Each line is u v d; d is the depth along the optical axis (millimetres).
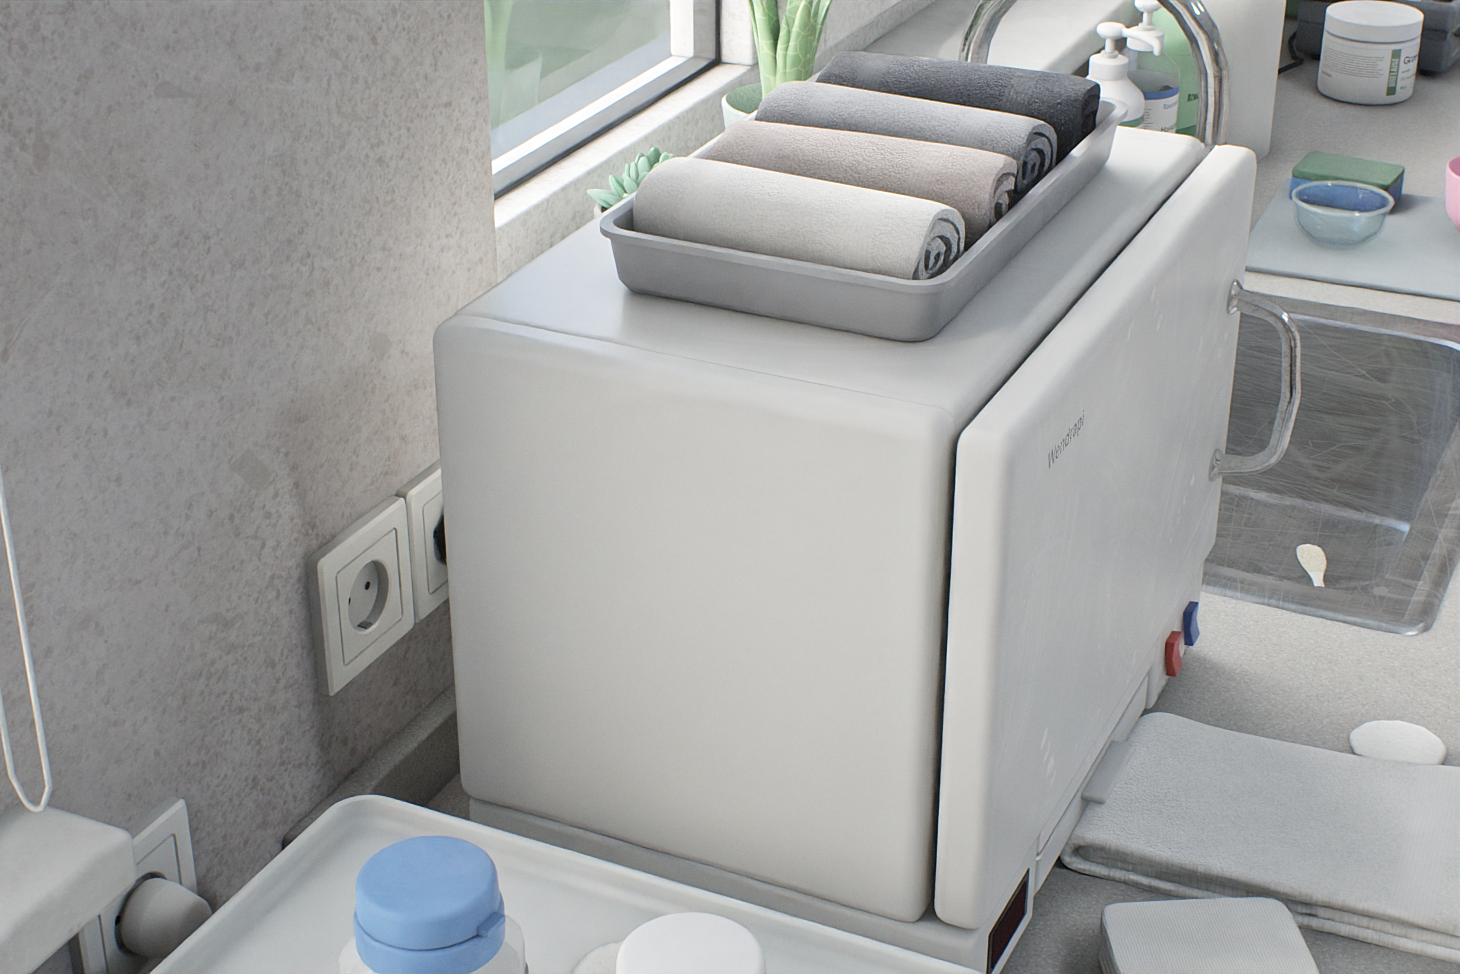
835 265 1083
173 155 1039
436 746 1335
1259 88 2305
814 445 1026
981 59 1751
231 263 1094
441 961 878
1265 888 1236
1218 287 1303
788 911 1154
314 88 1128
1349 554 1958
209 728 1155
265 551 1169
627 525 1092
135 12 996
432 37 1216
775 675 1091
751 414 1034
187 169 1050
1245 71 2290
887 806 1094
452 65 1239
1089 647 1189
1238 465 1378
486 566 1141
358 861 1072
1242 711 1427
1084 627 1170
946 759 1072
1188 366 1272
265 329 1130
